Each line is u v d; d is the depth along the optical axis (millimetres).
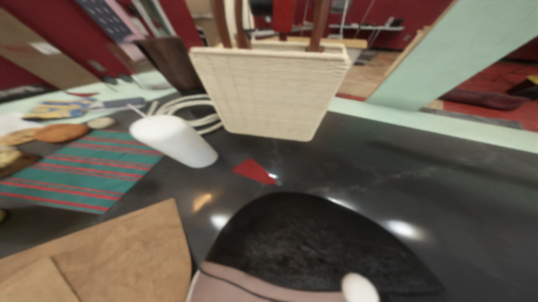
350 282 57
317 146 290
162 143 157
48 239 171
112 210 196
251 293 58
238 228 93
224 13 125
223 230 98
